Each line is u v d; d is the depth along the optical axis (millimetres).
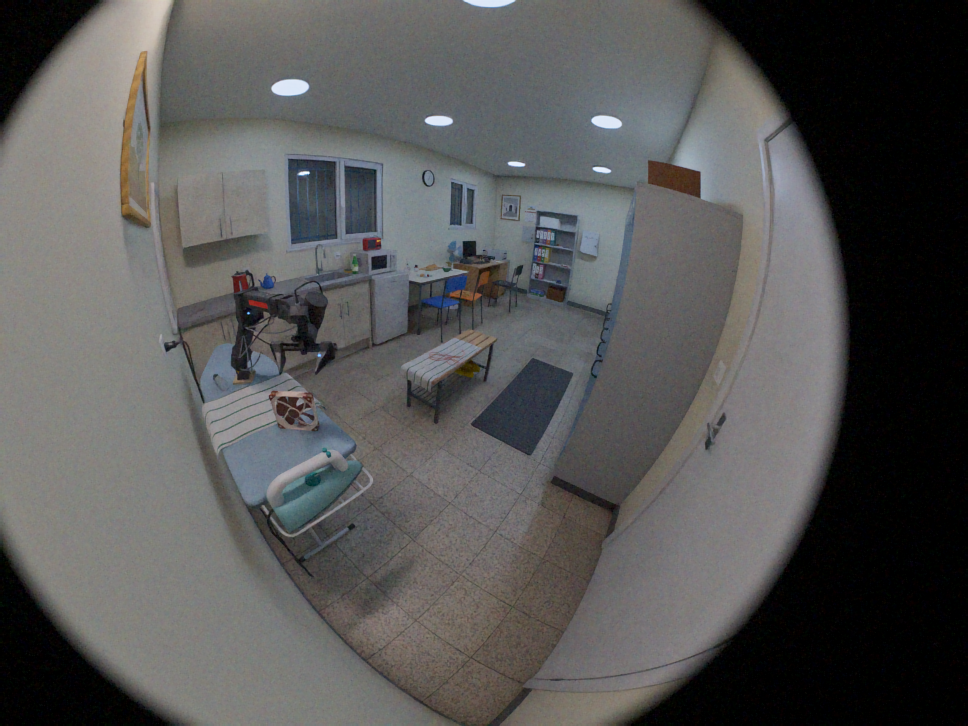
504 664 476
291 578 880
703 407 594
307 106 1802
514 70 1103
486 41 841
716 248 508
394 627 720
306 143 2310
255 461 659
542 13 469
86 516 65
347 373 2716
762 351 263
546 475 1499
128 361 315
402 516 1315
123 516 115
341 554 1078
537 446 1753
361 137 2730
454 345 2306
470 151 3482
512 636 608
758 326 297
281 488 486
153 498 201
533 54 856
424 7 602
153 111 660
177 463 390
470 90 1533
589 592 669
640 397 934
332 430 806
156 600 76
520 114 1833
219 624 127
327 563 1020
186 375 1285
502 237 5710
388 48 1005
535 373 2668
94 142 139
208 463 768
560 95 1265
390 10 633
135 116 313
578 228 4350
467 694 358
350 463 645
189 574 161
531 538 1103
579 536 1035
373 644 633
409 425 2034
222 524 466
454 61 1124
